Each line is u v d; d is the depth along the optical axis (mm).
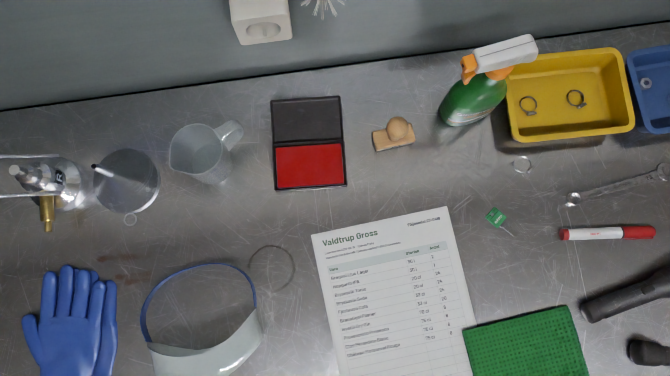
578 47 831
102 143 807
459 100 720
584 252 778
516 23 784
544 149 804
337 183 783
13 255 779
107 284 768
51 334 747
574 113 809
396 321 762
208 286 771
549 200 791
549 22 797
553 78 818
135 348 757
